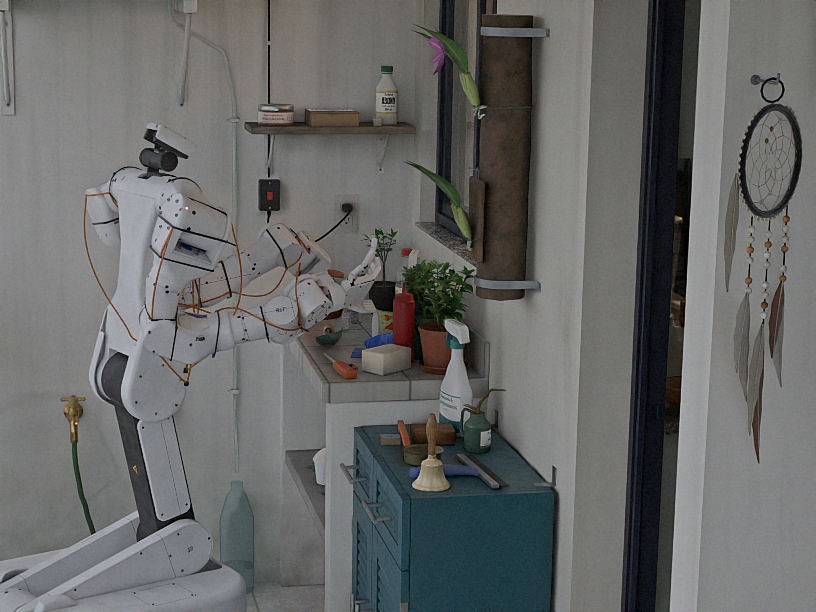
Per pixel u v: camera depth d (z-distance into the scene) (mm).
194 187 3808
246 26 4726
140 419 3895
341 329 4617
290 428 4934
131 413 3893
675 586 2055
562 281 3490
